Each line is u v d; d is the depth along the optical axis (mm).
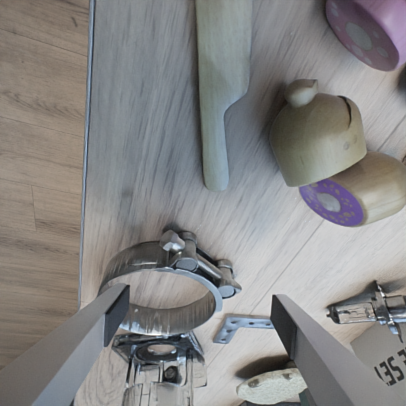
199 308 233
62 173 883
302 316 114
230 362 336
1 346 1621
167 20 110
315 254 209
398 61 90
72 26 631
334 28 110
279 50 118
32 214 987
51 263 1165
